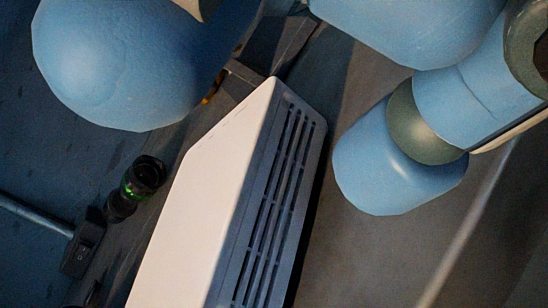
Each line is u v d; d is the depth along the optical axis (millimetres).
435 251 120
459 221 117
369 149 99
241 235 161
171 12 51
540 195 121
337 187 179
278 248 168
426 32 66
